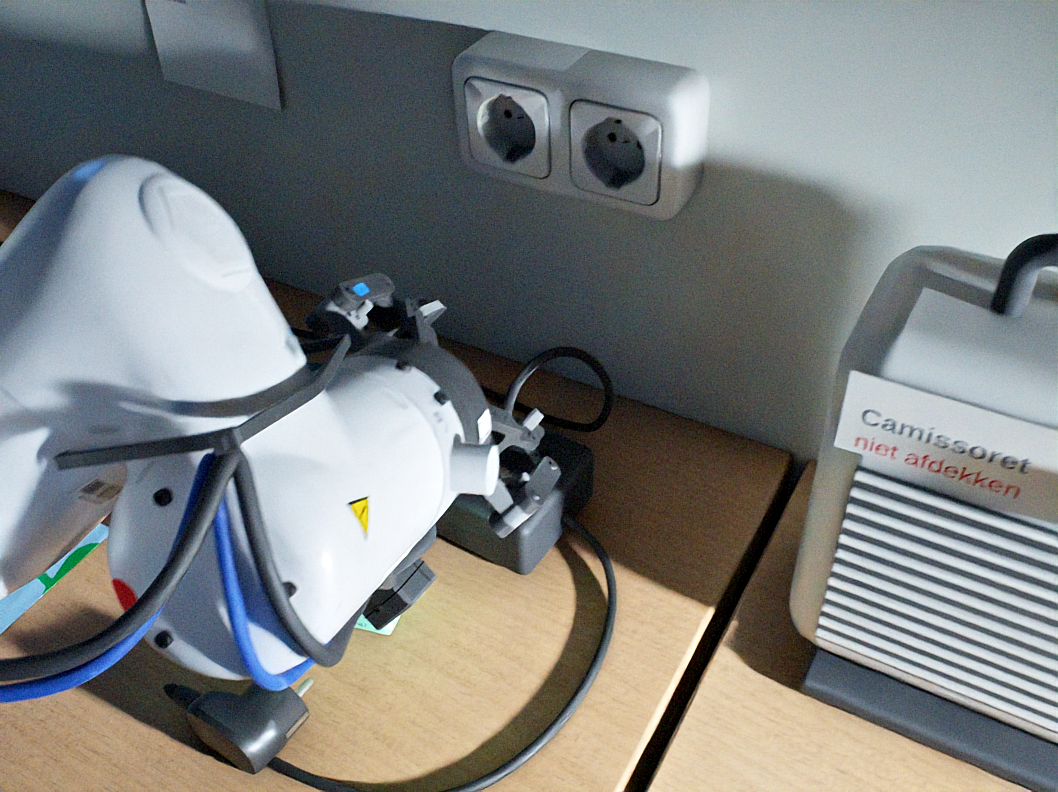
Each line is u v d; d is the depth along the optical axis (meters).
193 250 0.283
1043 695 0.491
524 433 0.514
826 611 0.532
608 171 0.608
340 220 0.805
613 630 0.608
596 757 0.548
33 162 0.974
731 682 0.579
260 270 0.898
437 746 0.556
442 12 0.638
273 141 0.788
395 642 0.607
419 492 0.344
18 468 0.288
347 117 0.733
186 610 0.284
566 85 0.577
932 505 0.457
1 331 0.276
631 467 0.707
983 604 0.475
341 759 0.553
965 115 0.518
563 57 0.593
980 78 0.504
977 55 0.498
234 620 0.274
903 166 0.550
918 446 0.443
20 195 1.016
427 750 0.555
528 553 0.619
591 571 0.641
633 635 0.605
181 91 0.805
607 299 0.715
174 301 0.275
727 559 0.644
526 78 0.588
